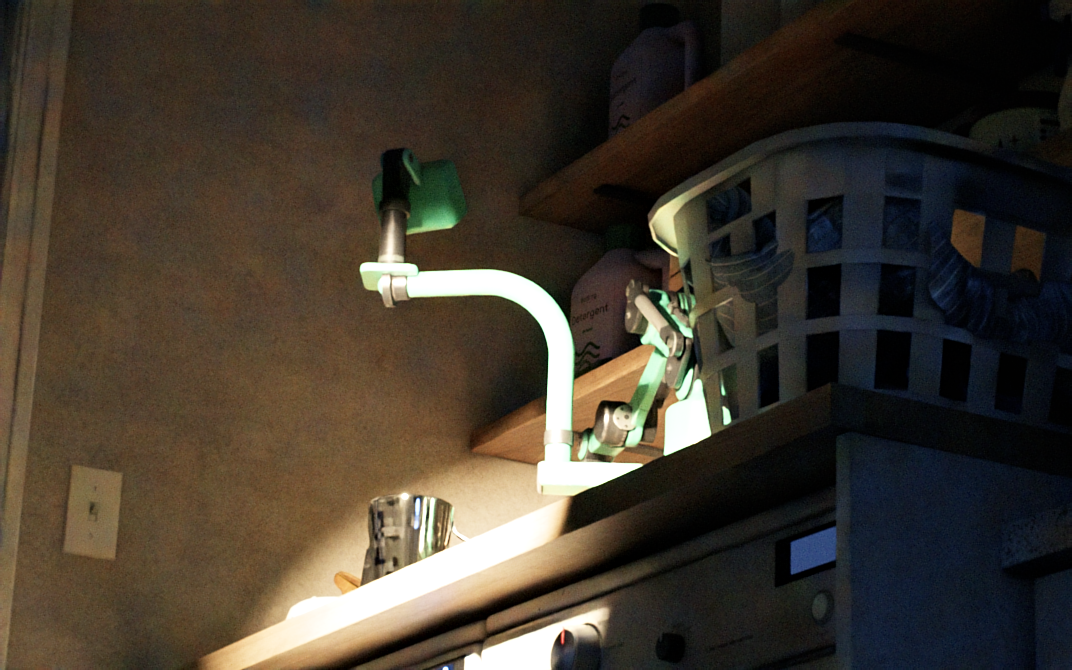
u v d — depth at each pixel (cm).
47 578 328.2
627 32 395.0
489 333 369.2
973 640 209.7
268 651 299.4
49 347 336.4
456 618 276.6
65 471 333.1
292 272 356.4
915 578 208.5
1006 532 212.8
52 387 335.2
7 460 328.4
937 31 315.3
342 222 362.3
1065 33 276.9
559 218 376.8
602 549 247.4
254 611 340.7
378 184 288.0
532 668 259.0
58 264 340.0
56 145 342.5
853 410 209.6
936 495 211.7
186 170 352.6
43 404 334.0
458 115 376.3
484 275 277.5
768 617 224.0
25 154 340.6
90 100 348.4
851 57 323.0
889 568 207.5
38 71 344.6
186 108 355.1
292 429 350.3
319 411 352.9
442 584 263.5
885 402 211.4
